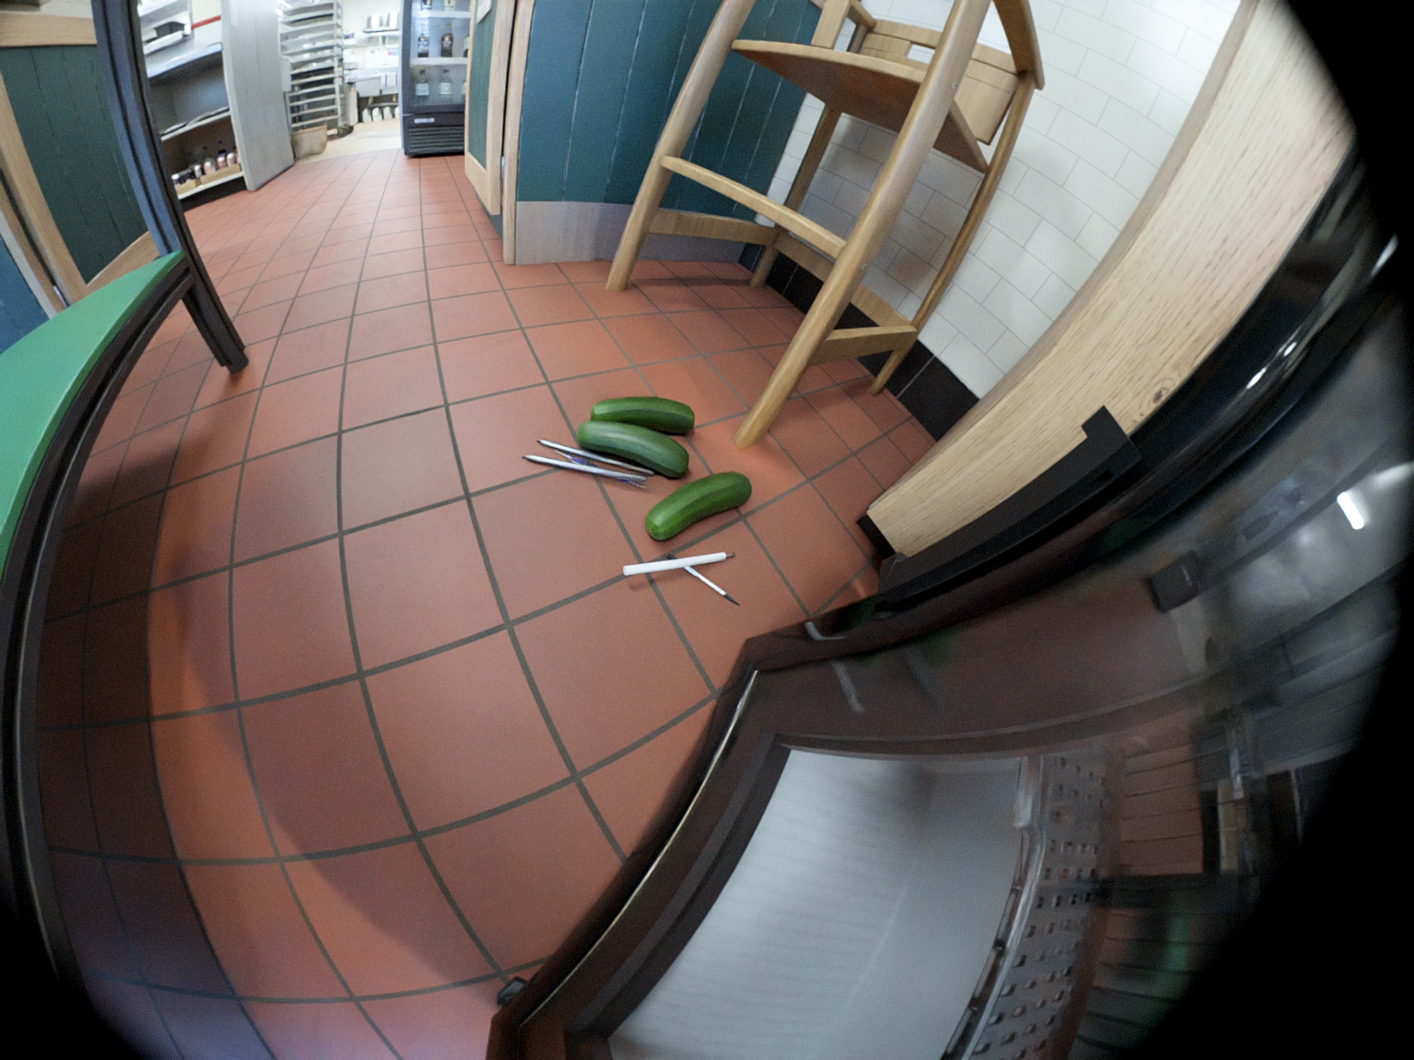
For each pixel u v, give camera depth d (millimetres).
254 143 880
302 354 433
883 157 554
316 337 463
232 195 1004
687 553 380
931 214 523
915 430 670
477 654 269
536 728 242
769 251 823
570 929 128
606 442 413
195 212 845
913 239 581
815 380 681
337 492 324
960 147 289
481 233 821
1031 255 376
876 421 645
